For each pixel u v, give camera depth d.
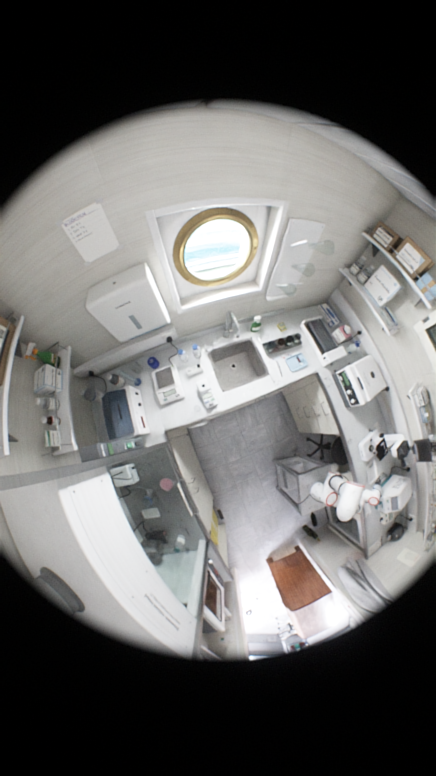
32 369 0.495
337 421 1.003
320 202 0.368
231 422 1.872
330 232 0.538
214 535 1.080
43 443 0.456
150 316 0.643
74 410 0.770
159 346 1.088
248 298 0.973
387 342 0.833
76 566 0.119
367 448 0.872
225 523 1.498
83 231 0.259
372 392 0.821
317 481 1.043
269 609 0.885
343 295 1.072
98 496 0.280
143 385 1.067
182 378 1.084
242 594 1.063
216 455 1.758
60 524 0.154
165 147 0.131
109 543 0.213
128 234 0.362
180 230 0.479
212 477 1.680
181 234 0.496
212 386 1.071
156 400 1.038
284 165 0.223
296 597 0.563
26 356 0.401
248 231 0.556
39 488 0.172
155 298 0.562
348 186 0.255
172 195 0.291
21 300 0.290
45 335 0.509
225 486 1.648
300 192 0.331
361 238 0.562
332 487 0.829
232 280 0.875
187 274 0.715
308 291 1.072
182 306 0.861
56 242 0.234
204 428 1.848
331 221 0.467
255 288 0.912
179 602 0.214
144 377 1.084
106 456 0.395
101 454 0.376
